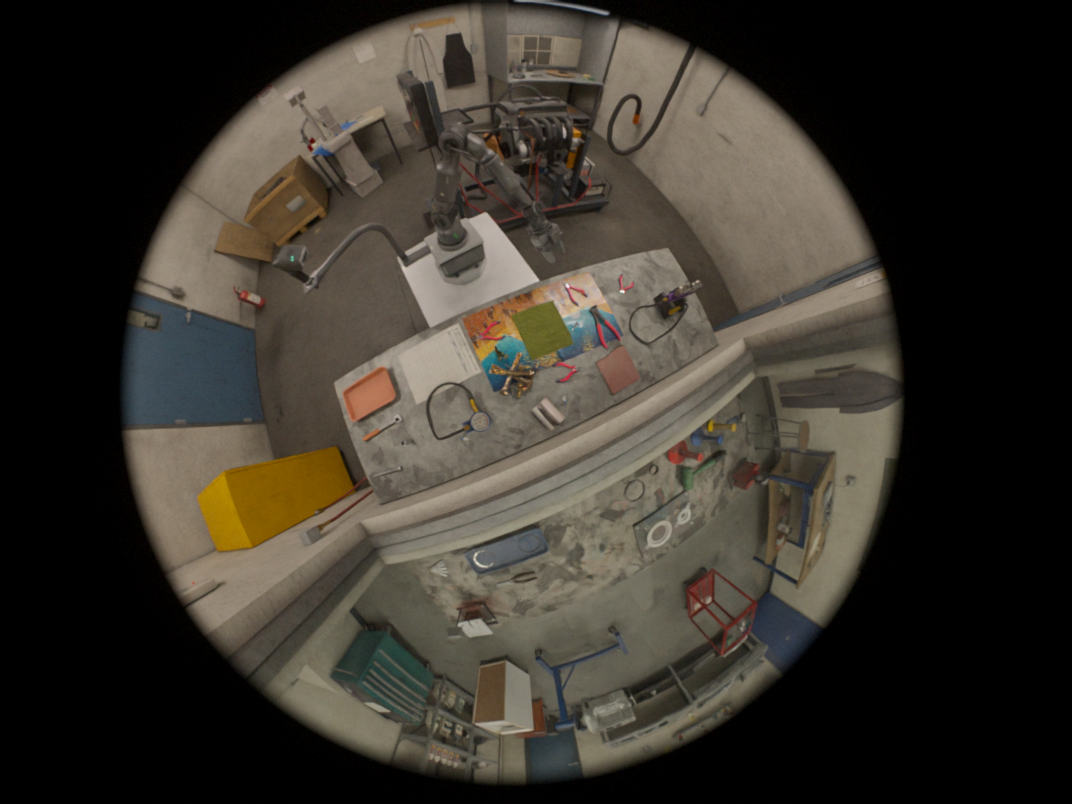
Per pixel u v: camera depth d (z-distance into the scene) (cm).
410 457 76.6
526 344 78.6
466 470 76.5
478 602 72.7
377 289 173.2
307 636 17.9
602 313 80.1
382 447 76.7
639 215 181.0
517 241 176.4
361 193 174.6
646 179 186.4
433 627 153.0
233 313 135.0
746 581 153.5
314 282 44.2
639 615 154.4
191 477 58.3
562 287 80.6
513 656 150.4
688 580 156.8
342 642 105.2
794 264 84.4
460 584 73.3
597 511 75.8
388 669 98.5
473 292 89.6
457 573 73.7
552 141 95.7
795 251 77.2
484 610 71.3
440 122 60.6
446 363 78.6
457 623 62.3
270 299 173.4
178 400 60.2
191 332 76.8
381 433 77.0
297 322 171.4
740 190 94.7
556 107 75.5
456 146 30.7
